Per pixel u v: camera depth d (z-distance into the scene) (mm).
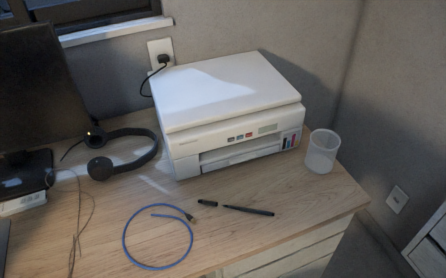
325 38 1164
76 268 628
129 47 900
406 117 1086
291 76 1231
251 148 813
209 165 793
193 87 831
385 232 1373
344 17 1129
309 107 1402
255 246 661
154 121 997
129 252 656
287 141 845
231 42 1023
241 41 1035
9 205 731
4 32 569
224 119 758
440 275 733
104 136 884
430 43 907
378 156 1291
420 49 948
